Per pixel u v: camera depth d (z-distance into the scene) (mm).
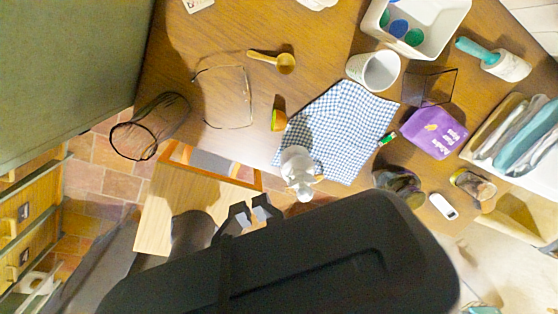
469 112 613
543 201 1179
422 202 549
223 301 94
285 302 96
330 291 94
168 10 407
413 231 96
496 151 587
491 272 1611
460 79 560
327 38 469
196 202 774
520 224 1223
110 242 1375
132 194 1617
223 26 432
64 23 229
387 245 99
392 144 630
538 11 451
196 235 711
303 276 103
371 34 456
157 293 121
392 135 598
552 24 464
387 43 466
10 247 1160
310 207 1938
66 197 1533
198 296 111
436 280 76
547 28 481
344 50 486
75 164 1443
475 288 1659
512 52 544
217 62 462
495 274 1588
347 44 480
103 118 389
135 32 377
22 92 212
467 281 1716
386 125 595
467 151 654
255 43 454
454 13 437
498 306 1519
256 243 126
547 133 508
